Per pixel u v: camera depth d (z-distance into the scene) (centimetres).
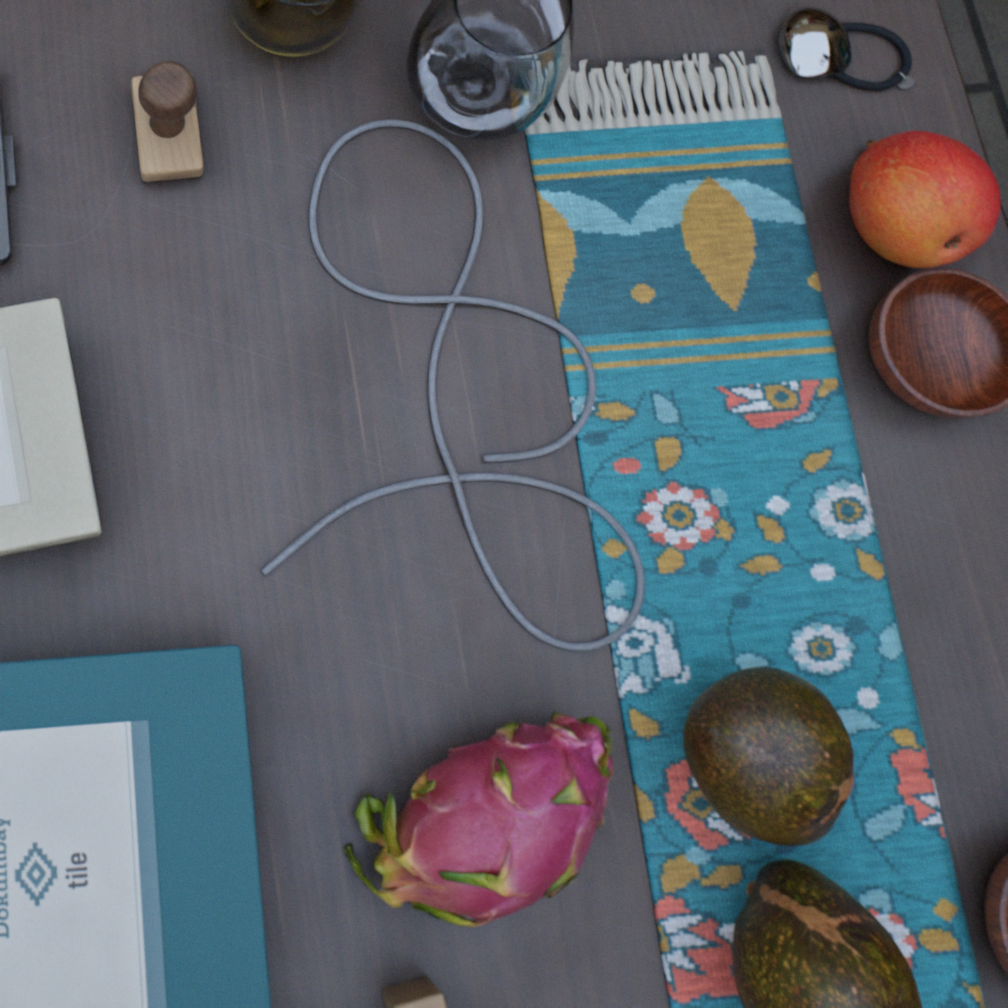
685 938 67.4
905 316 76.8
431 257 78.5
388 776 69.8
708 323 77.2
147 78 73.8
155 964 62.2
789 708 62.9
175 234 78.8
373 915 67.8
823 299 77.8
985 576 73.2
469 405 75.9
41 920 62.7
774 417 75.5
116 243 78.6
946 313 76.9
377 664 71.5
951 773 70.1
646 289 77.8
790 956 60.9
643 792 69.5
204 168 80.1
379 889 68.2
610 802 69.5
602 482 74.4
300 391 76.0
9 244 76.8
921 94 82.1
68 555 73.1
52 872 63.3
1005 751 70.5
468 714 70.8
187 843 63.8
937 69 82.6
